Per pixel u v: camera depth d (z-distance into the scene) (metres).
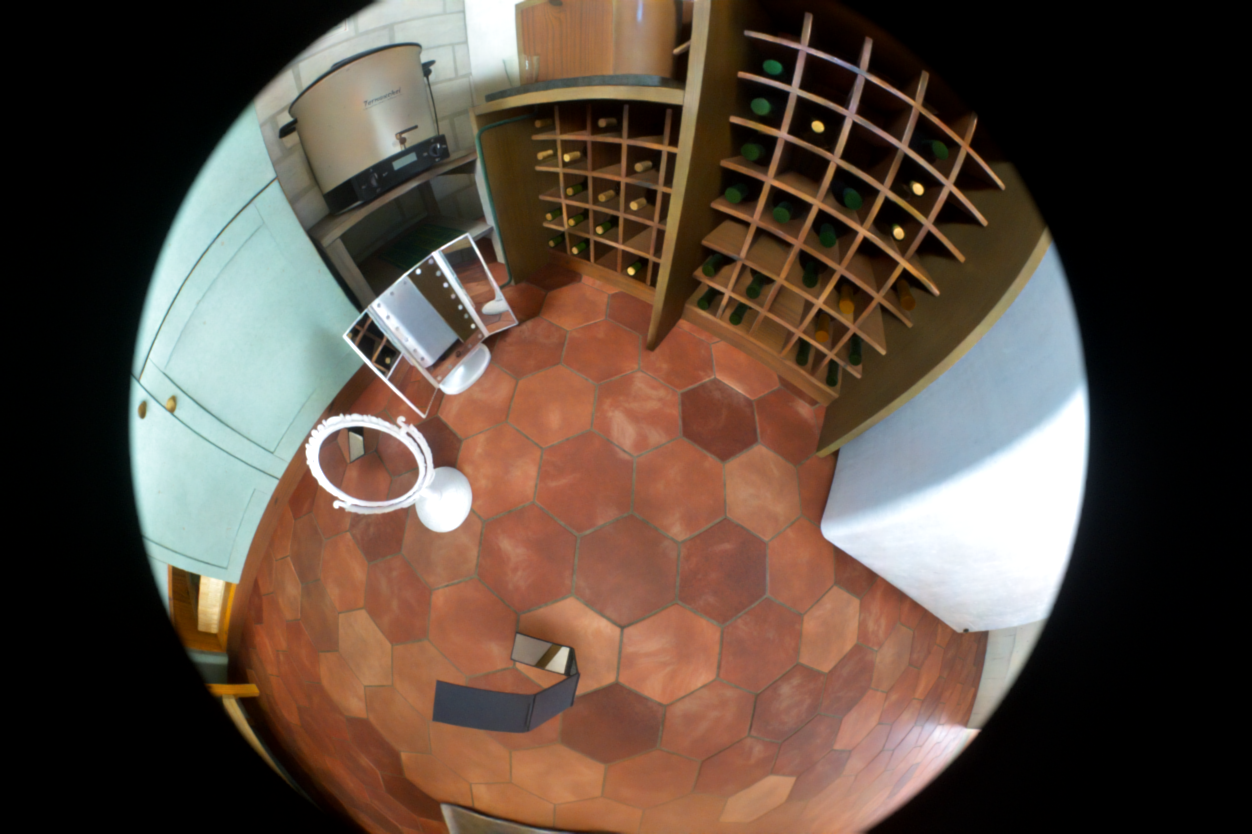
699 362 0.669
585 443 0.572
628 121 0.357
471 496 0.512
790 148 0.318
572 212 0.665
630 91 0.213
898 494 0.272
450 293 0.511
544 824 0.161
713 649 0.394
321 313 0.378
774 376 0.659
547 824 0.162
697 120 0.219
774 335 0.644
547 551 0.477
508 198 0.565
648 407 0.611
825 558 0.456
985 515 0.122
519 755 0.276
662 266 0.464
